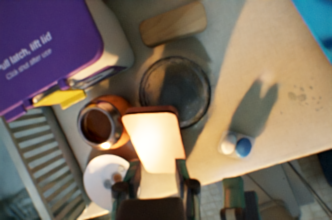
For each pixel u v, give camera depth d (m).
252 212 0.231
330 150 1.080
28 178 0.260
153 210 0.078
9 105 0.216
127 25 0.304
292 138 0.283
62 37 0.192
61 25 0.190
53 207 0.279
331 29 0.225
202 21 0.249
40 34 0.196
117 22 0.287
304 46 0.263
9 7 0.198
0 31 0.204
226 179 0.227
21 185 0.391
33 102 0.216
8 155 0.386
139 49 0.306
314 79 0.266
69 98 0.246
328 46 0.244
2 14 0.201
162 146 0.265
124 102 0.274
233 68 0.284
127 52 0.271
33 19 0.195
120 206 0.081
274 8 0.263
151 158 0.290
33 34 0.197
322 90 0.266
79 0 0.183
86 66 0.194
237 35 0.276
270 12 0.264
